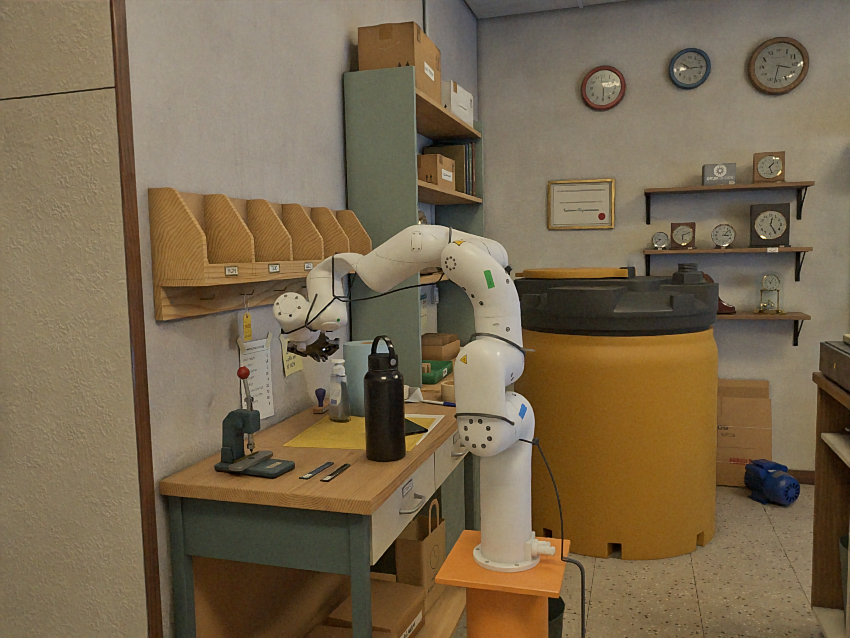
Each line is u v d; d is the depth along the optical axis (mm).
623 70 3989
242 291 1702
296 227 1904
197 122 1558
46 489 1452
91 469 1411
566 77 4085
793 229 3807
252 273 1551
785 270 3838
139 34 1376
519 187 4226
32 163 1383
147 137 1400
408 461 1519
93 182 1344
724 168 3731
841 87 3677
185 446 1523
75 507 1433
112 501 1403
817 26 3684
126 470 1386
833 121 3703
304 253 1904
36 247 1400
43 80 1356
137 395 1363
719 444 3919
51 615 1480
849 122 3682
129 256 1339
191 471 1482
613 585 2785
